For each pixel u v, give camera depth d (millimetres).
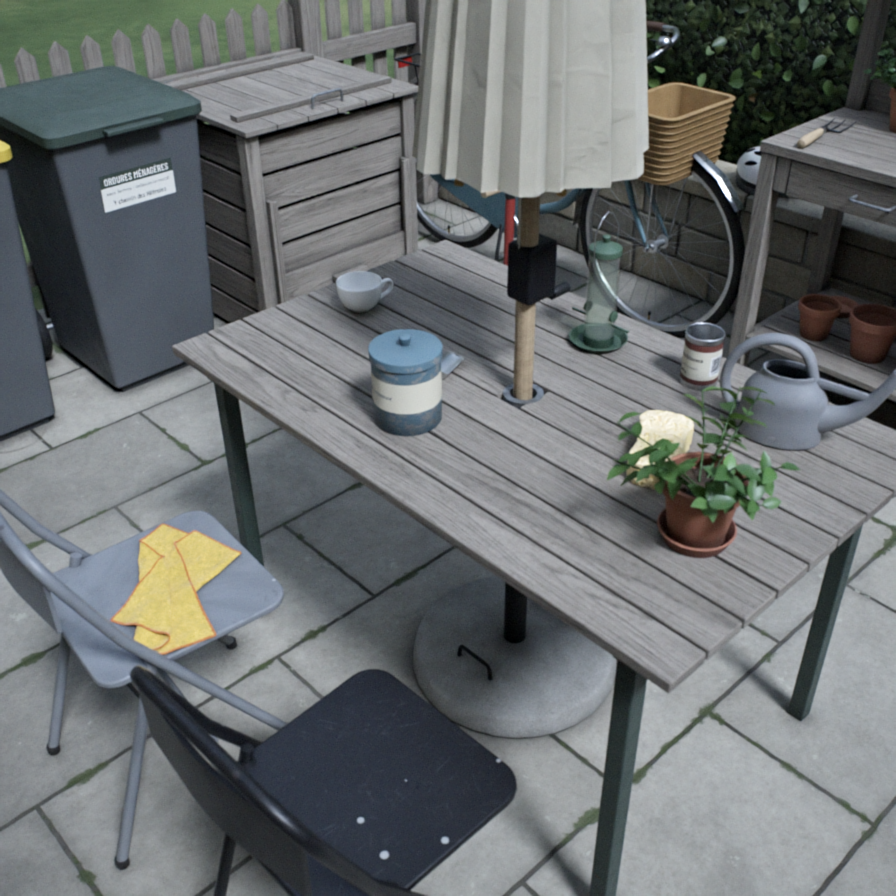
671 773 2138
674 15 4139
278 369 2071
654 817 2052
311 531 2805
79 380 3484
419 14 4278
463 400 1966
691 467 1508
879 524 2802
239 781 1197
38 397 3180
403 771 1604
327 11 4030
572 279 4086
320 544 2759
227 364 2090
